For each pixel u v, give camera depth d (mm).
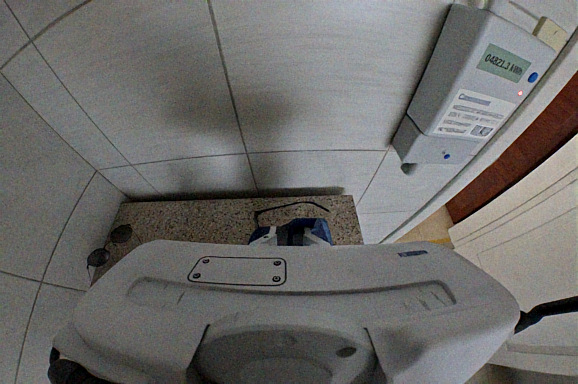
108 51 133
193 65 168
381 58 164
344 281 71
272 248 99
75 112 184
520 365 424
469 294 50
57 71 129
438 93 152
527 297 504
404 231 615
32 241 162
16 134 135
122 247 306
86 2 86
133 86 175
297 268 81
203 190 382
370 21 132
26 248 151
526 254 549
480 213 891
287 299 66
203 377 52
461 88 130
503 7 70
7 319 100
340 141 274
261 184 369
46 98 151
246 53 163
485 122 158
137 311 50
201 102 210
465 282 57
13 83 113
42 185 184
